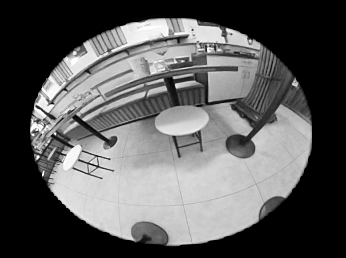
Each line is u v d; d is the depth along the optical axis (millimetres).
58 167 938
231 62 624
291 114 677
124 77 943
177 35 505
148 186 585
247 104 757
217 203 381
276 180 323
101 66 749
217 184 490
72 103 1050
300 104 499
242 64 622
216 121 965
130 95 1250
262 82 452
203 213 347
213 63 660
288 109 764
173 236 228
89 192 550
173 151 801
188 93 1013
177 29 455
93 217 318
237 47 625
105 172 744
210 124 952
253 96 637
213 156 670
